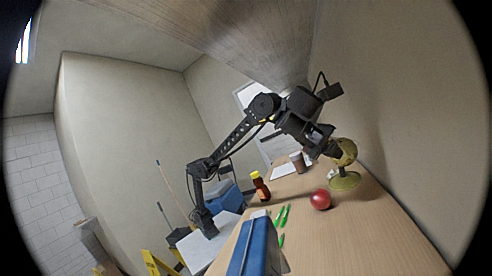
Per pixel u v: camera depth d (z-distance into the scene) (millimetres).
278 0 211
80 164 1059
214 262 383
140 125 1886
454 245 85
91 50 1336
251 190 3155
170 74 2863
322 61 503
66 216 1387
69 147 1209
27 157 1089
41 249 837
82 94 1225
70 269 1054
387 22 122
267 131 4450
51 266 842
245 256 74
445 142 104
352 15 183
